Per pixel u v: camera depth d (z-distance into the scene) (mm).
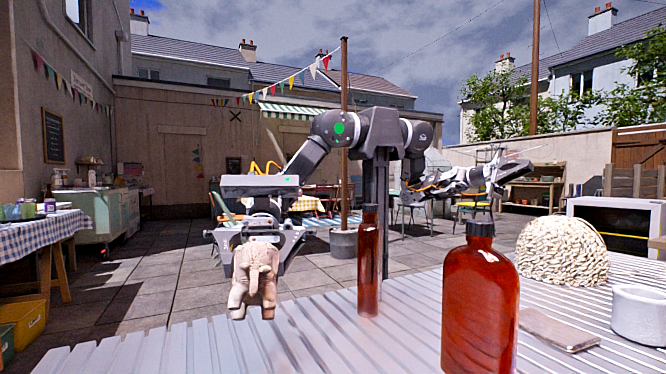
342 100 3518
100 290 2543
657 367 388
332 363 405
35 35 3162
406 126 878
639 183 3948
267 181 453
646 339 434
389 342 455
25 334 1671
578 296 620
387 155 869
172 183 6600
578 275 678
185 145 6670
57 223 1996
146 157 6352
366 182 882
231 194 454
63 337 1795
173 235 4892
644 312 435
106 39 5650
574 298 612
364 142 814
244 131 7219
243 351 432
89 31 4879
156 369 391
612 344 443
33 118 3094
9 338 1528
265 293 349
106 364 400
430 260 3430
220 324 511
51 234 1894
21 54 2903
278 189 455
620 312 462
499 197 812
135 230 4840
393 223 6051
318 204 3583
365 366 398
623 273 751
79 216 2367
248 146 7282
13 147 2842
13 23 2788
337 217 6910
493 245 4140
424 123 900
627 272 751
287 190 458
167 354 443
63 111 3789
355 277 2871
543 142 7082
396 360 418
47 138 3351
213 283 2716
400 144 858
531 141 7343
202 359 413
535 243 727
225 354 425
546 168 6984
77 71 4260
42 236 1785
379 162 855
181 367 395
